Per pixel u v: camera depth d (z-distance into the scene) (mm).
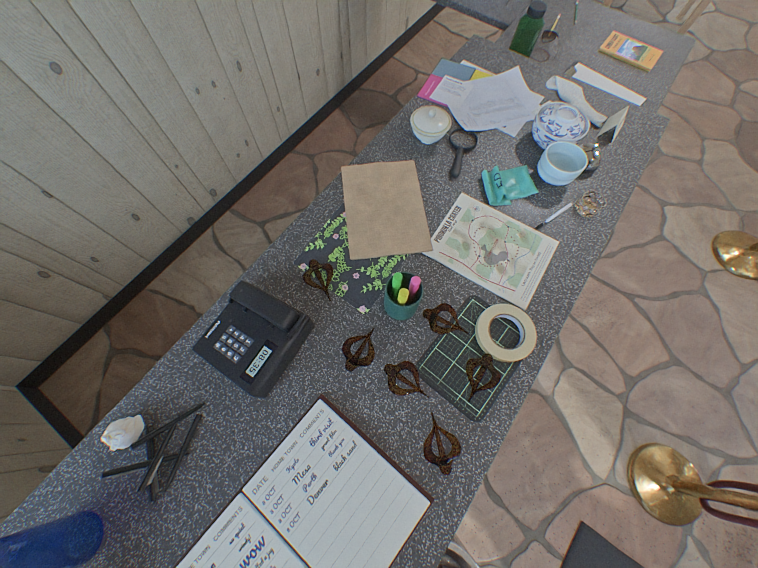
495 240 824
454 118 990
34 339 1424
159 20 1154
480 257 806
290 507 594
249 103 1660
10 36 896
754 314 1721
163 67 1247
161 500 615
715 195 2010
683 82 2392
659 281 1790
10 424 1264
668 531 1361
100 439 653
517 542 1344
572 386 1578
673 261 1837
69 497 616
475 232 832
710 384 1588
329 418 651
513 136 963
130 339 1655
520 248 816
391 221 842
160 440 653
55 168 1145
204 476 630
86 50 1040
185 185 1619
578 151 852
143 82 1220
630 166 923
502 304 742
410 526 585
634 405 1547
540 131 883
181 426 663
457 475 633
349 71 2170
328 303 764
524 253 810
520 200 877
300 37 1692
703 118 2256
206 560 568
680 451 1474
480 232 832
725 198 2005
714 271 1818
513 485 1421
